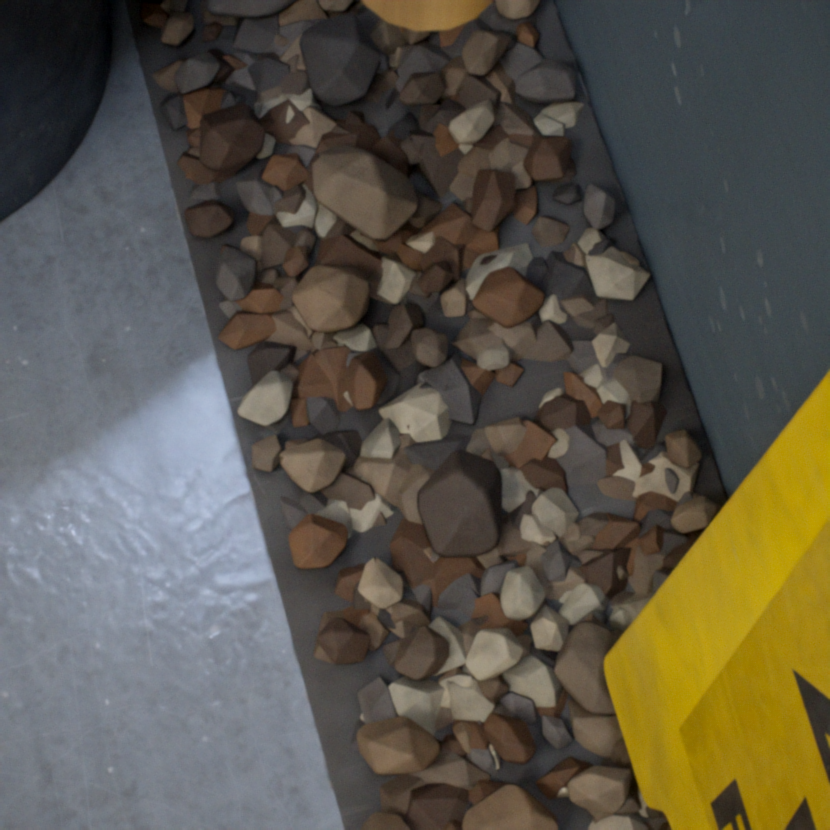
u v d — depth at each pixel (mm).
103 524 944
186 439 957
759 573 567
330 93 986
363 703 905
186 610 930
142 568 937
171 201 996
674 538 924
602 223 964
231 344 963
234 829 897
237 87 1010
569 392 953
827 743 537
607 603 922
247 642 925
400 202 953
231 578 935
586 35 975
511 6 1003
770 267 762
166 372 968
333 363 952
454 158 990
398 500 937
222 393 964
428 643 897
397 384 958
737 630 607
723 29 735
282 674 920
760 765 618
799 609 534
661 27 826
